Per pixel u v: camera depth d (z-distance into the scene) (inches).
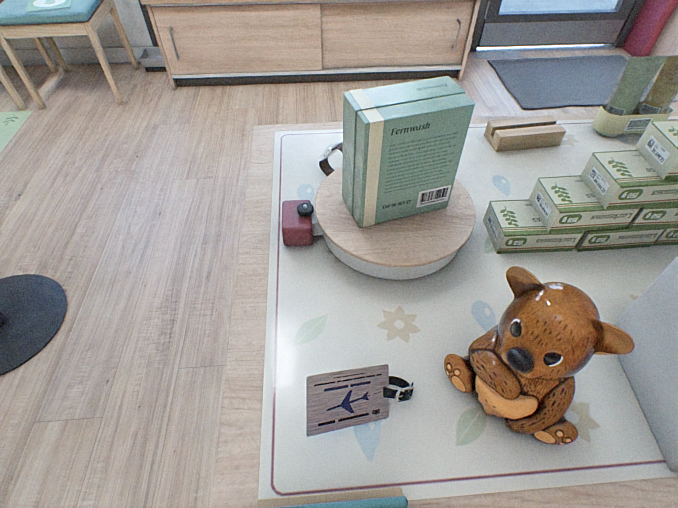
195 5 81.24
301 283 19.22
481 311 18.25
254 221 21.94
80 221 65.60
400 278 18.97
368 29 88.00
